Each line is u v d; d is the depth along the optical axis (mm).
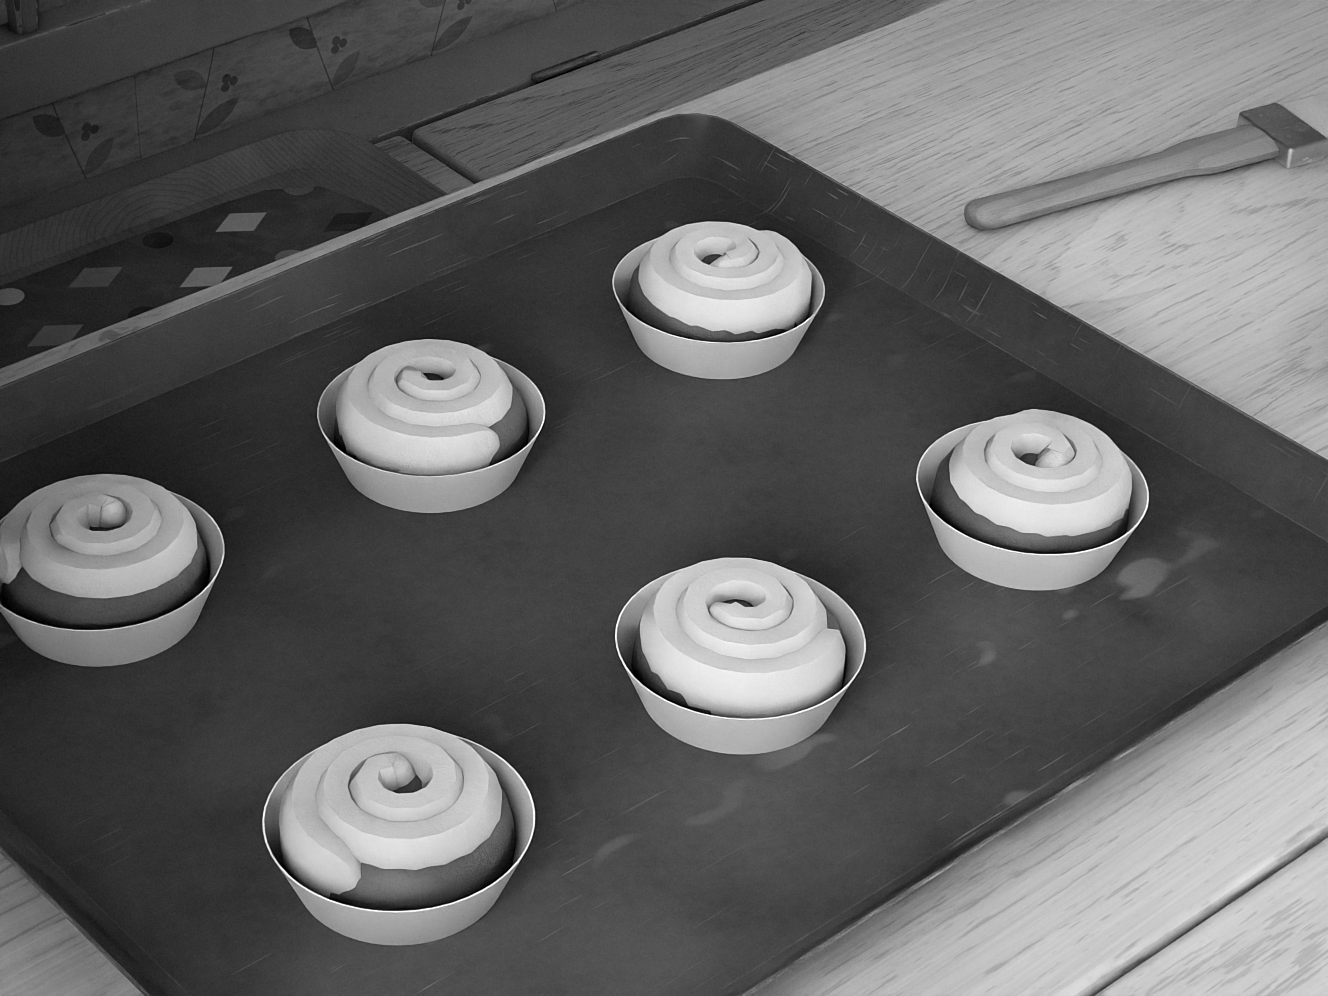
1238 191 1150
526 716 876
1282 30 1263
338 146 1692
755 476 978
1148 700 893
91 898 808
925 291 1071
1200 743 884
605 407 1007
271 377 1014
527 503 961
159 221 1636
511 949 798
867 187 1141
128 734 863
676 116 1141
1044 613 925
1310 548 958
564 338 1041
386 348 975
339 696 880
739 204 1120
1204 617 926
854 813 847
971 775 862
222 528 944
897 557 946
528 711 878
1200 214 1135
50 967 791
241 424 991
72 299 1568
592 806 845
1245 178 1158
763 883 823
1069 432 947
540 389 1015
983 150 1168
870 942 811
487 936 802
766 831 840
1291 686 907
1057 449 935
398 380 955
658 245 1033
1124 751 849
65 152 1711
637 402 1010
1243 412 991
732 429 1000
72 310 1560
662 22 1861
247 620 907
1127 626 921
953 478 936
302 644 899
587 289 1067
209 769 852
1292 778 872
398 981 787
